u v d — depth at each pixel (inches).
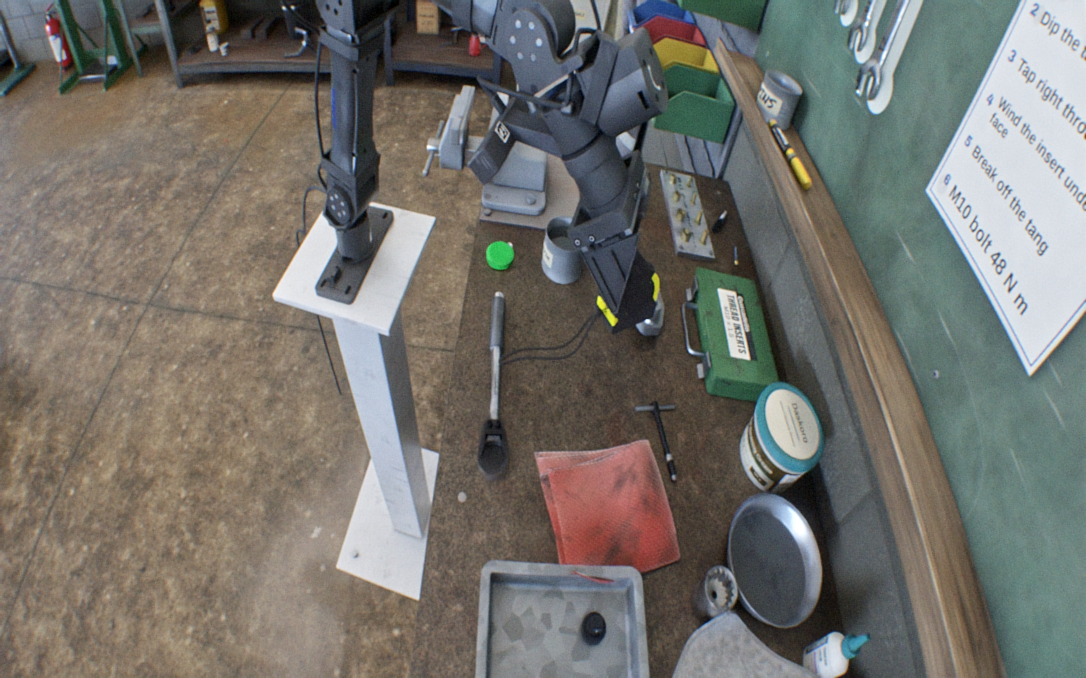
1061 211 10.15
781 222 32.64
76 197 78.33
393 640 48.42
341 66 20.33
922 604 12.11
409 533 54.66
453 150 33.84
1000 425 12.55
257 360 64.92
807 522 24.59
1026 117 11.39
